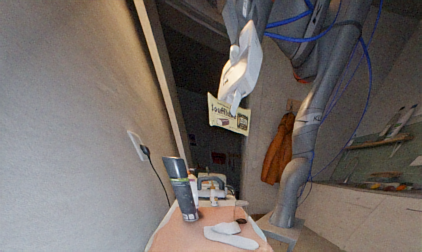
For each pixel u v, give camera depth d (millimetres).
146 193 521
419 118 1590
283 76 1493
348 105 1854
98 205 299
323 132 1956
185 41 1861
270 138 1793
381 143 1741
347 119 1955
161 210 647
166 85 813
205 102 3074
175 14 1231
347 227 1813
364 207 1605
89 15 466
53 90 282
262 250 340
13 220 190
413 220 1285
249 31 322
